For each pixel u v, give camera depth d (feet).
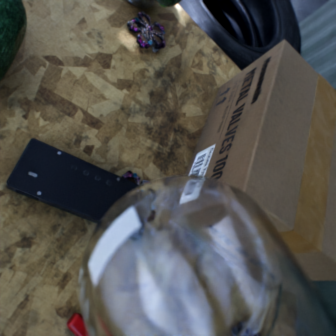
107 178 1.185
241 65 2.786
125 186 1.204
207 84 1.769
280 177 1.139
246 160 1.111
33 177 1.074
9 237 1.033
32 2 1.327
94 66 1.401
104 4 1.535
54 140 1.207
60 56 1.324
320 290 2.158
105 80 1.411
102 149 1.305
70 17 1.407
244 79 1.558
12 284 1.000
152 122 1.484
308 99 1.404
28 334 0.984
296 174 1.196
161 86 1.580
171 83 1.623
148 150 1.426
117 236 0.410
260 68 1.478
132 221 0.415
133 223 0.408
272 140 1.177
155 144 1.457
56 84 1.278
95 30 1.461
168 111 1.557
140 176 1.365
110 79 1.427
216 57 1.882
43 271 1.057
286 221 1.087
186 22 1.827
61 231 1.125
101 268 0.389
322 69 4.323
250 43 3.954
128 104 1.440
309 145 1.298
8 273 1.002
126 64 1.501
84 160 1.249
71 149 1.233
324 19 5.415
